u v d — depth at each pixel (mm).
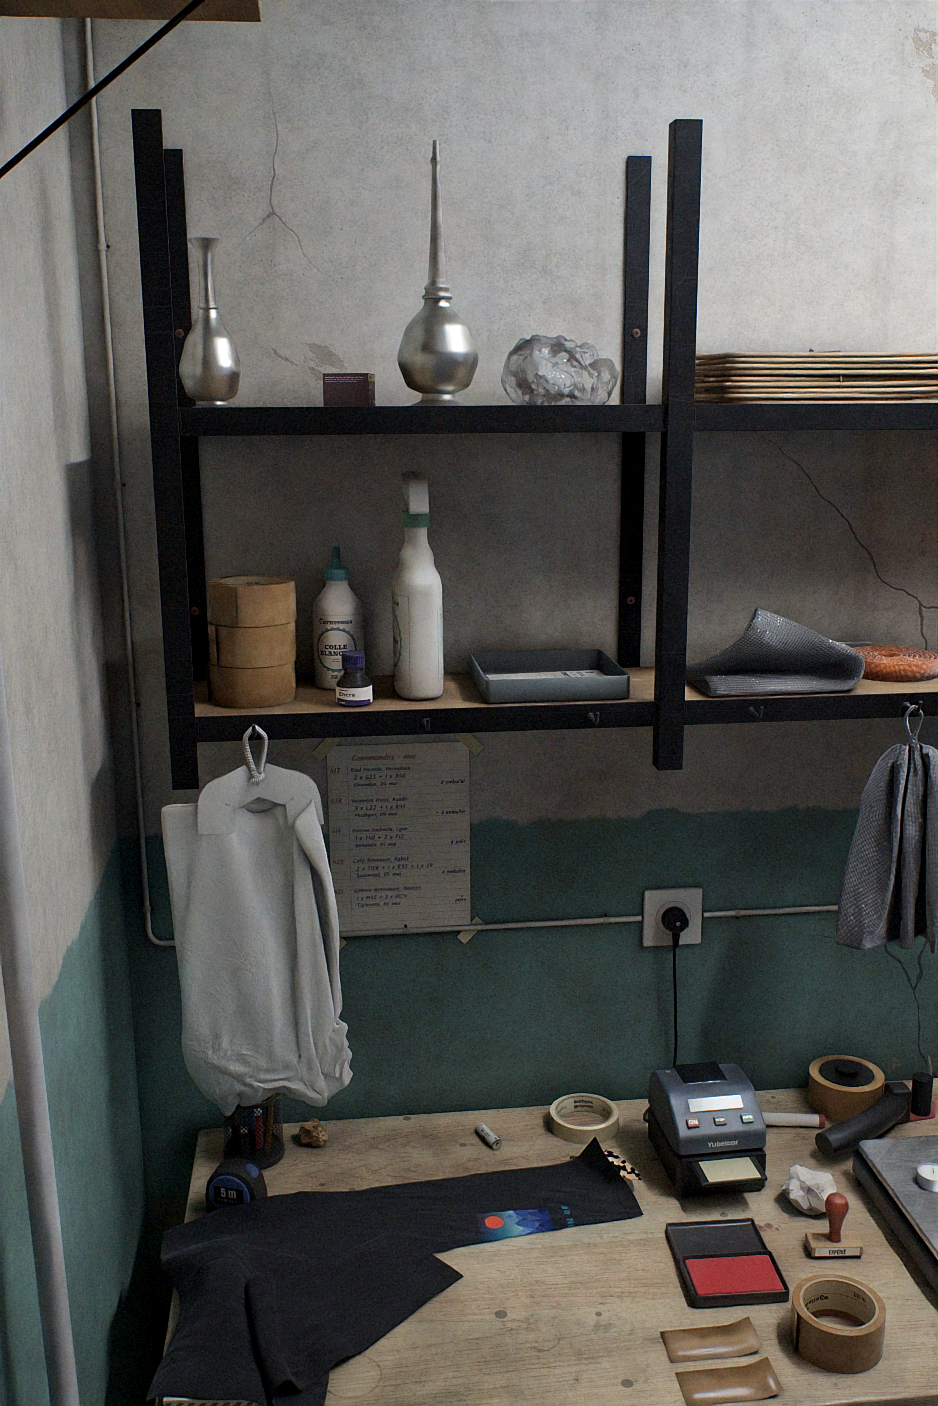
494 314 1612
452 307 1604
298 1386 1310
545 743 1747
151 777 1693
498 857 1776
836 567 1739
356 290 1586
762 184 1614
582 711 1512
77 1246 1350
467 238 1587
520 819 1767
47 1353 1049
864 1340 1339
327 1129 1779
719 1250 1540
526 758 1748
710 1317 1432
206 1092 1538
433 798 1744
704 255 1625
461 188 1573
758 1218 1604
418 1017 1816
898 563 1748
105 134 1513
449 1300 1462
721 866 1818
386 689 1609
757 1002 1874
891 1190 1570
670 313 1418
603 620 1717
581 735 1750
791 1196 1606
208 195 1541
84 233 1535
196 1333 1354
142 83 1505
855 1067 1840
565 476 1668
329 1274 1498
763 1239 1564
